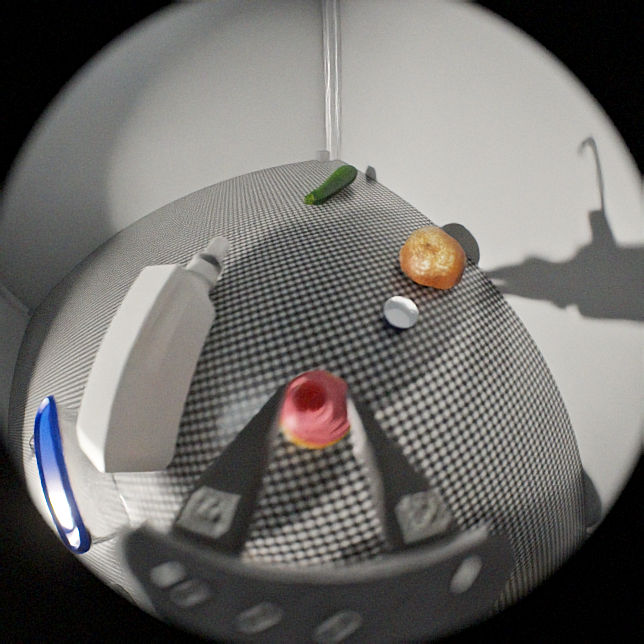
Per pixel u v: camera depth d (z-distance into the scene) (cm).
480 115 13.1
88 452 5.9
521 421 14.1
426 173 29.4
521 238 17.7
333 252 28.7
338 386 14.2
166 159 37.0
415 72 15.7
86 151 16.7
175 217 41.0
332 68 28.4
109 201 34.6
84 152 16.3
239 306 23.9
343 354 20.3
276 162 54.3
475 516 9.4
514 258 19.9
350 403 11.6
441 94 15.6
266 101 35.5
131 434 9.4
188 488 12.2
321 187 34.4
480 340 20.2
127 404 9.7
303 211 35.8
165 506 10.4
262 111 37.9
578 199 7.2
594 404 7.9
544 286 16.2
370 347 20.6
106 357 10.2
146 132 26.4
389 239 30.4
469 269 26.9
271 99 35.4
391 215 34.7
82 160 17.6
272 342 21.2
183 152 38.2
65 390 15.0
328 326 22.1
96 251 40.8
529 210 14.7
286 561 8.7
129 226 45.1
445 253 20.9
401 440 15.4
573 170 6.0
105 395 8.5
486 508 9.6
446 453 14.1
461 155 20.5
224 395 18.0
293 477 13.9
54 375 15.9
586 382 9.9
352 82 29.8
